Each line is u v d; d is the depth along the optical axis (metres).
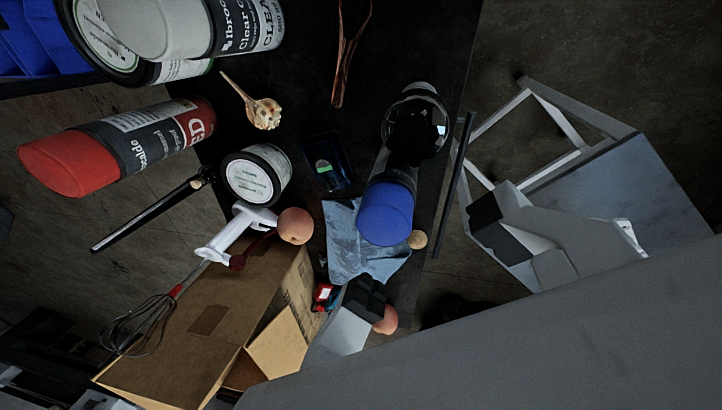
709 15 0.836
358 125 0.395
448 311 1.875
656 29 0.882
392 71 0.338
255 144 0.438
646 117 1.040
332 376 0.064
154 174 1.955
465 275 1.856
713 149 1.055
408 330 2.525
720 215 1.206
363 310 0.107
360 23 0.314
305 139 0.421
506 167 1.299
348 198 0.489
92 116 1.733
